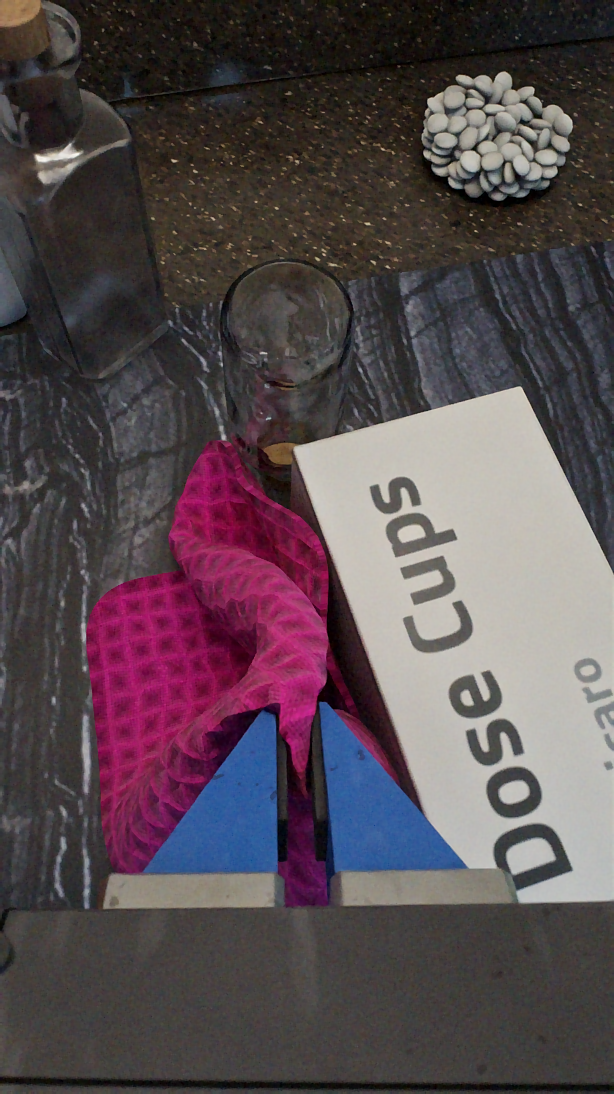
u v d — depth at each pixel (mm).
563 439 335
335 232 375
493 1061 87
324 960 98
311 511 243
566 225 380
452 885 123
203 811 142
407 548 234
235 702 174
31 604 304
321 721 167
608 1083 85
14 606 304
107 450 329
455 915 103
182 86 403
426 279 365
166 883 123
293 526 244
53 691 292
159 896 121
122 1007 92
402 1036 90
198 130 398
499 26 409
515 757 212
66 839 273
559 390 344
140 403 338
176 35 378
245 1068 86
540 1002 93
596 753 213
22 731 287
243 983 95
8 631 300
